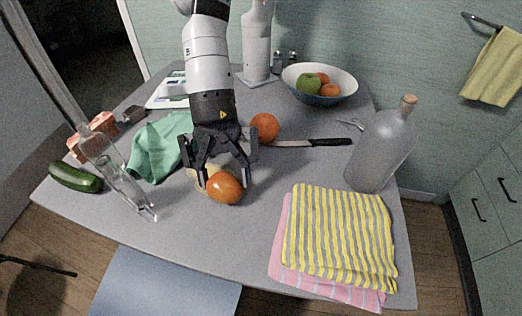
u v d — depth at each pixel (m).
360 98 0.602
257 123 0.413
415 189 1.120
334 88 0.531
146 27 0.744
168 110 0.550
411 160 0.963
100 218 0.326
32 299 0.723
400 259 0.282
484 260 0.678
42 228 0.999
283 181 0.388
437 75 0.626
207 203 0.355
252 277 0.274
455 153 0.850
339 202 0.336
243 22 0.515
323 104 0.529
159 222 0.328
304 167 0.412
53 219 1.048
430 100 0.705
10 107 0.897
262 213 0.343
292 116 0.529
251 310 0.808
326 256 0.269
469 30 0.479
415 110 0.758
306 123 0.509
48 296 0.752
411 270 0.269
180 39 0.765
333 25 0.613
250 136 0.310
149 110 0.553
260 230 0.322
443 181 1.010
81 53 3.254
